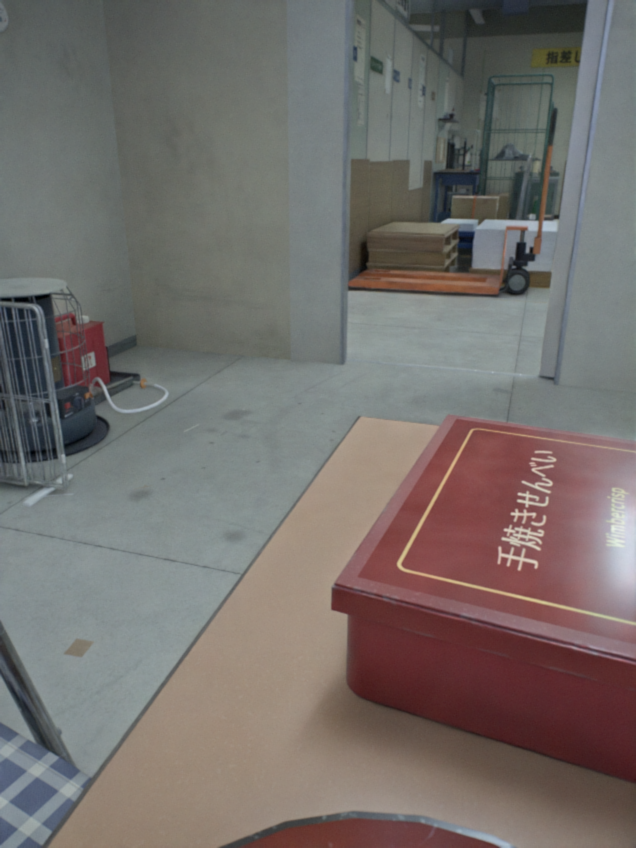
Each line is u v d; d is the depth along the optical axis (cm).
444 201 976.3
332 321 316.4
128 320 345.2
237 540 174.3
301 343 325.3
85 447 226.7
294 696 30.2
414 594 27.0
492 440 41.7
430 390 287.0
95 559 166.0
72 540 174.2
